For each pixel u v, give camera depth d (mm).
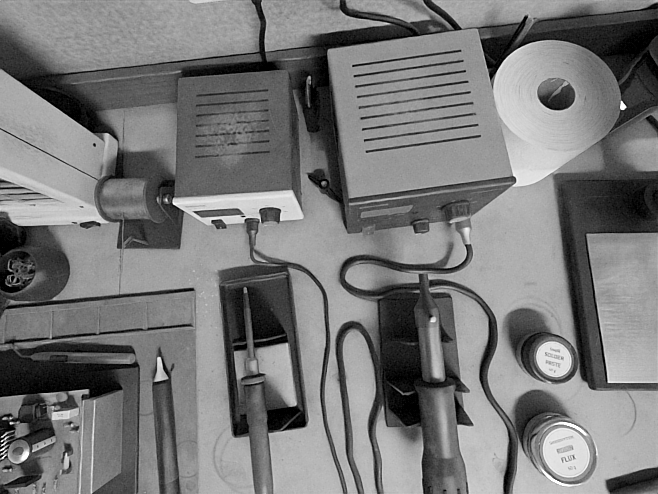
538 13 413
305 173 457
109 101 468
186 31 392
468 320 413
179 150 364
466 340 409
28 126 334
